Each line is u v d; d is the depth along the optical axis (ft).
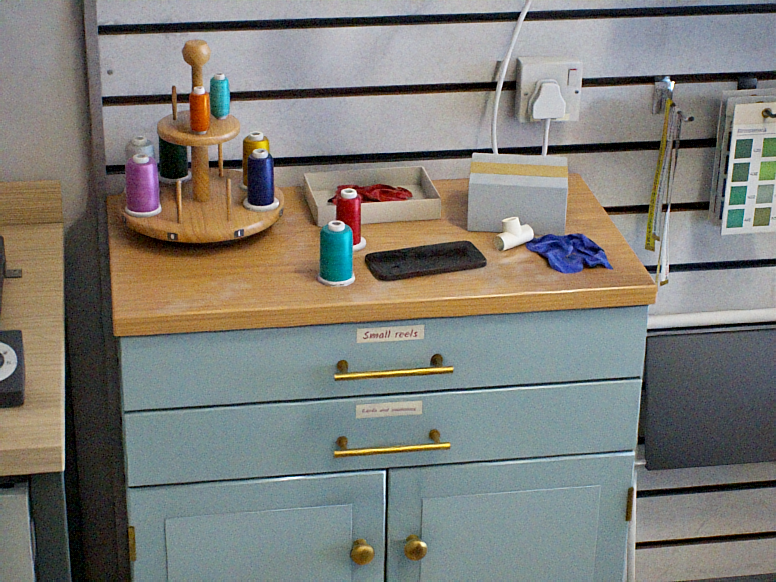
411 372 7.043
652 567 9.376
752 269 8.661
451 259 7.273
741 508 9.302
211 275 7.160
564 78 7.909
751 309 8.727
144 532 7.297
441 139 8.073
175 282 7.094
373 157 8.108
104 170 7.857
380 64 7.862
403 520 7.489
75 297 8.177
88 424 8.484
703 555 9.398
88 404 8.436
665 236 8.238
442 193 7.989
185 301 6.939
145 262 7.261
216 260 7.292
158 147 7.858
